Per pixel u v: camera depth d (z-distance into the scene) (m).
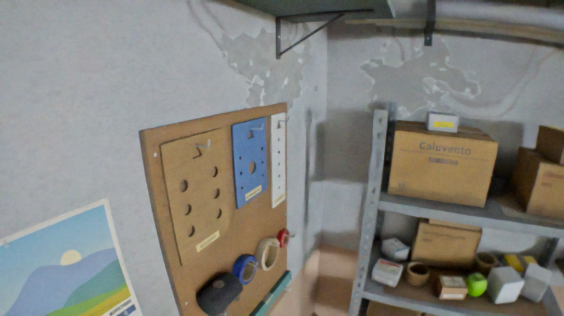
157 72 0.388
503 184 0.712
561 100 0.676
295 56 0.804
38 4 0.210
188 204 0.461
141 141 0.377
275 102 0.734
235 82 0.568
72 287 0.290
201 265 0.513
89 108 0.300
